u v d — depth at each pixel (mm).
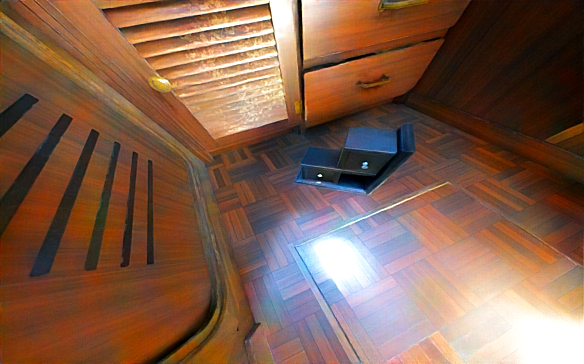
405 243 372
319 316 307
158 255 207
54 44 231
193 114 406
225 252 335
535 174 452
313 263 363
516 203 406
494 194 426
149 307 164
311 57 386
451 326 283
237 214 456
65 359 103
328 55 411
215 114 430
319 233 403
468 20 443
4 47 181
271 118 511
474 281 319
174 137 453
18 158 138
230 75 357
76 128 205
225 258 321
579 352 253
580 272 313
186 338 180
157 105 366
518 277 317
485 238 364
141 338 144
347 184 464
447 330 281
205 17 271
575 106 377
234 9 276
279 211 450
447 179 466
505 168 472
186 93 356
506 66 430
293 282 344
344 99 549
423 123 631
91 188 179
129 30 253
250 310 318
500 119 493
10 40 192
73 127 202
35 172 142
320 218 427
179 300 198
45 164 153
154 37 266
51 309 109
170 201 294
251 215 450
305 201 463
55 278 119
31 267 112
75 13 219
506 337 270
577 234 353
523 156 486
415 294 314
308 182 483
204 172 543
